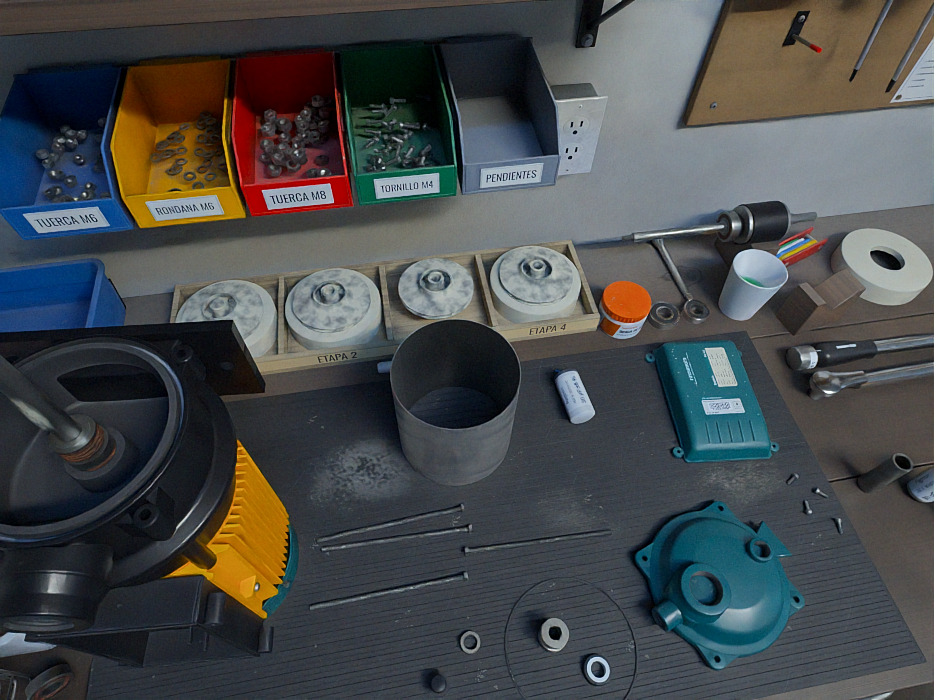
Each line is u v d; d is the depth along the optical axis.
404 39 0.672
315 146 0.670
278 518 0.616
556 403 0.824
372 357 0.858
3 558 0.351
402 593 0.679
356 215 0.872
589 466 0.772
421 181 0.610
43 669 0.632
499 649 0.648
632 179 0.910
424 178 0.608
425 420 0.806
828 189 1.008
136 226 0.819
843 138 0.917
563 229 0.974
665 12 0.700
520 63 0.698
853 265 0.944
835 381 0.816
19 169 0.591
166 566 0.448
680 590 0.633
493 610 0.671
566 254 0.973
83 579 0.355
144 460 0.444
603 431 0.801
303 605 0.669
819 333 0.910
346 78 0.676
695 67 0.768
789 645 0.656
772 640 0.644
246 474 0.518
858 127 0.903
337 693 0.622
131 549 0.397
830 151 0.935
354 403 0.818
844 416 0.828
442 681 0.608
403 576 0.690
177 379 0.422
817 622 0.671
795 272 0.981
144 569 0.402
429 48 0.663
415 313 0.856
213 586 0.478
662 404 0.828
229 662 0.635
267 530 0.574
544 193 0.902
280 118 0.676
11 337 0.448
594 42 0.708
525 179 0.633
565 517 0.734
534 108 0.682
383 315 0.901
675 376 0.816
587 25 0.687
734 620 0.631
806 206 1.034
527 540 0.716
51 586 0.343
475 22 0.670
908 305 0.946
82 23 0.385
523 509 0.738
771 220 0.889
